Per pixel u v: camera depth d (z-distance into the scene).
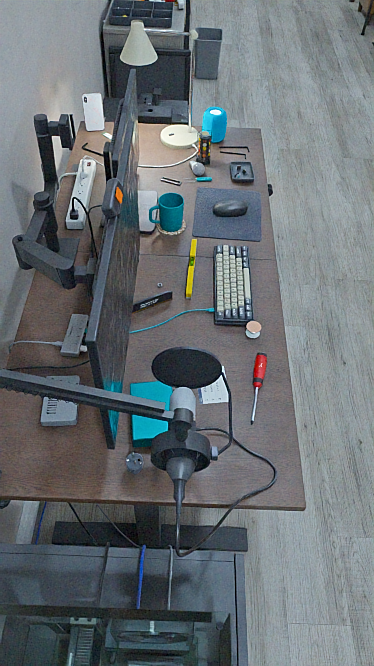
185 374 0.964
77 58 2.167
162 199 1.568
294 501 1.074
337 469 1.908
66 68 1.987
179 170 1.812
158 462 0.862
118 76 2.770
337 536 1.755
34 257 1.138
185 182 1.768
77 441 1.146
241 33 4.368
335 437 1.991
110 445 0.998
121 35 2.639
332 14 4.694
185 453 0.815
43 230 1.360
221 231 1.607
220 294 1.396
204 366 0.941
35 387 0.739
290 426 1.185
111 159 1.348
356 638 1.565
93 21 2.475
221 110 1.871
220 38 3.766
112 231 0.880
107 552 0.947
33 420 1.176
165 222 1.568
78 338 1.301
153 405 0.729
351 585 1.659
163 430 1.121
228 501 1.070
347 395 2.114
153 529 1.545
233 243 1.577
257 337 1.348
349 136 3.379
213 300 1.426
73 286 1.070
